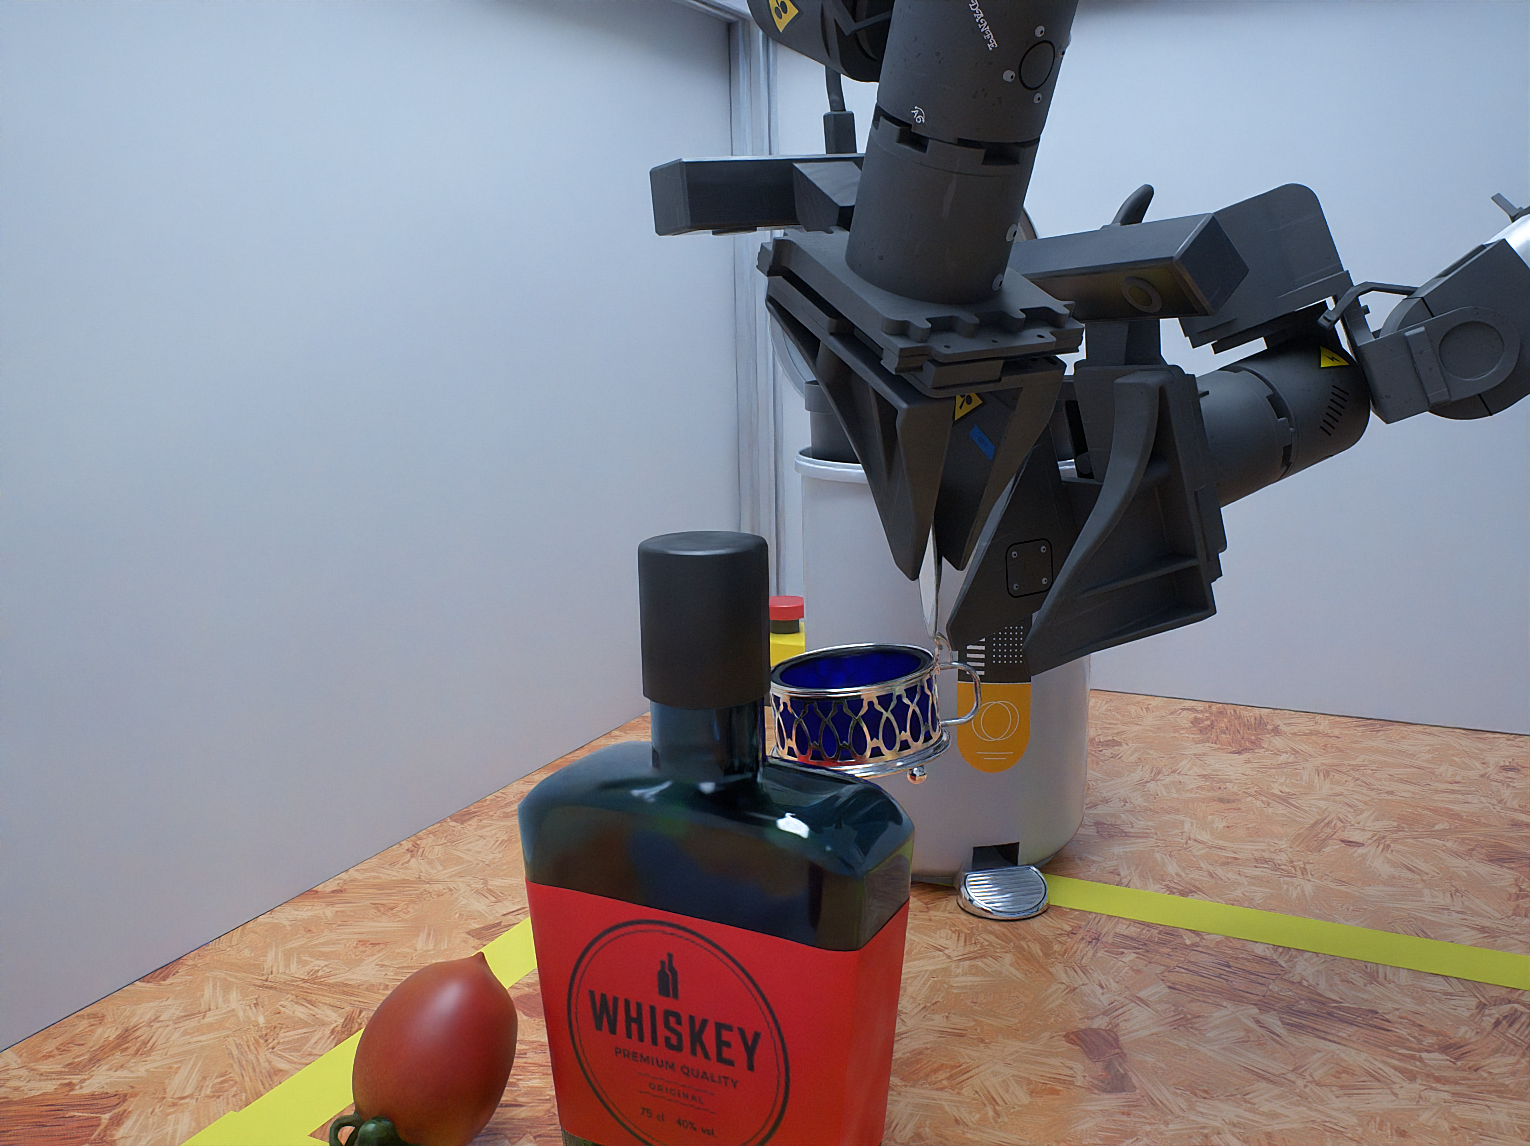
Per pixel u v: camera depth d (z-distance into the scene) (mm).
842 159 524
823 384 493
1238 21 939
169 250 613
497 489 845
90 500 585
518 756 884
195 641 641
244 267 653
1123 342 540
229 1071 546
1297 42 925
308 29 680
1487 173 889
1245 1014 575
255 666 676
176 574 629
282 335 678
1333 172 929
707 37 1048
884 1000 434
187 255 623
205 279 633
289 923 680
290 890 707
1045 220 1022
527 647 885
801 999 409
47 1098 530
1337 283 559
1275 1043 552
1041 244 571
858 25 435
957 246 440
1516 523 917
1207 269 489
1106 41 980
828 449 699
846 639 697
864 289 452
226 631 657
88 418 582
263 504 673
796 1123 418
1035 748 691
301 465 695
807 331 501
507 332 844
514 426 857
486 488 835
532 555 883
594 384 937
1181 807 815
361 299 726
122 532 601
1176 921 663
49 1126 511
